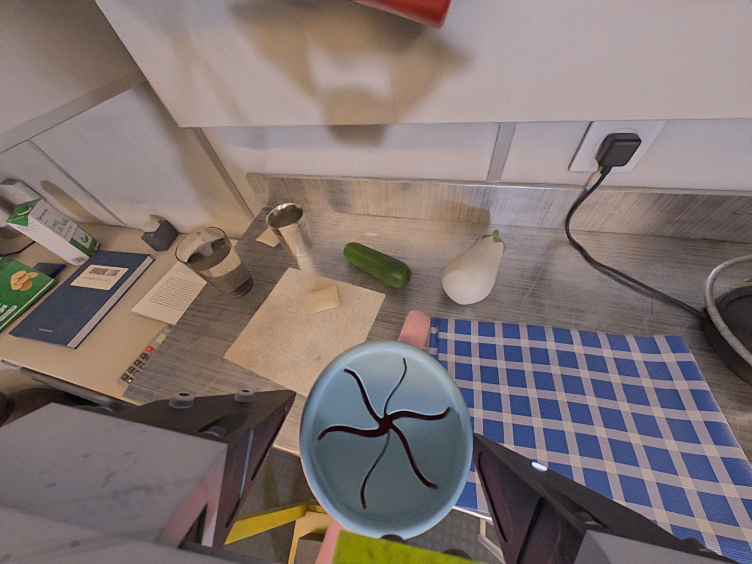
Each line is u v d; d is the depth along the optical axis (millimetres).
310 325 447
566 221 482
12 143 328
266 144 542
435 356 388
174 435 60
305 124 389
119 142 643
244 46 329
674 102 270
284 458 1109
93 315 694
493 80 293
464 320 412
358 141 487
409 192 530
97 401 666
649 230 466
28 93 335
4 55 314
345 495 95
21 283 749
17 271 737
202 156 611
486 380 358
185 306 695
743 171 376
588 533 58
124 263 805
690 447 291
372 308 452
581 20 243
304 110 373
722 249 440
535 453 305
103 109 576
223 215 769
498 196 488
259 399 101
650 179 414
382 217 596
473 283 379
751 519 252
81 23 372
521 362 366
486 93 304
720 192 397
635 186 428
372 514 93
